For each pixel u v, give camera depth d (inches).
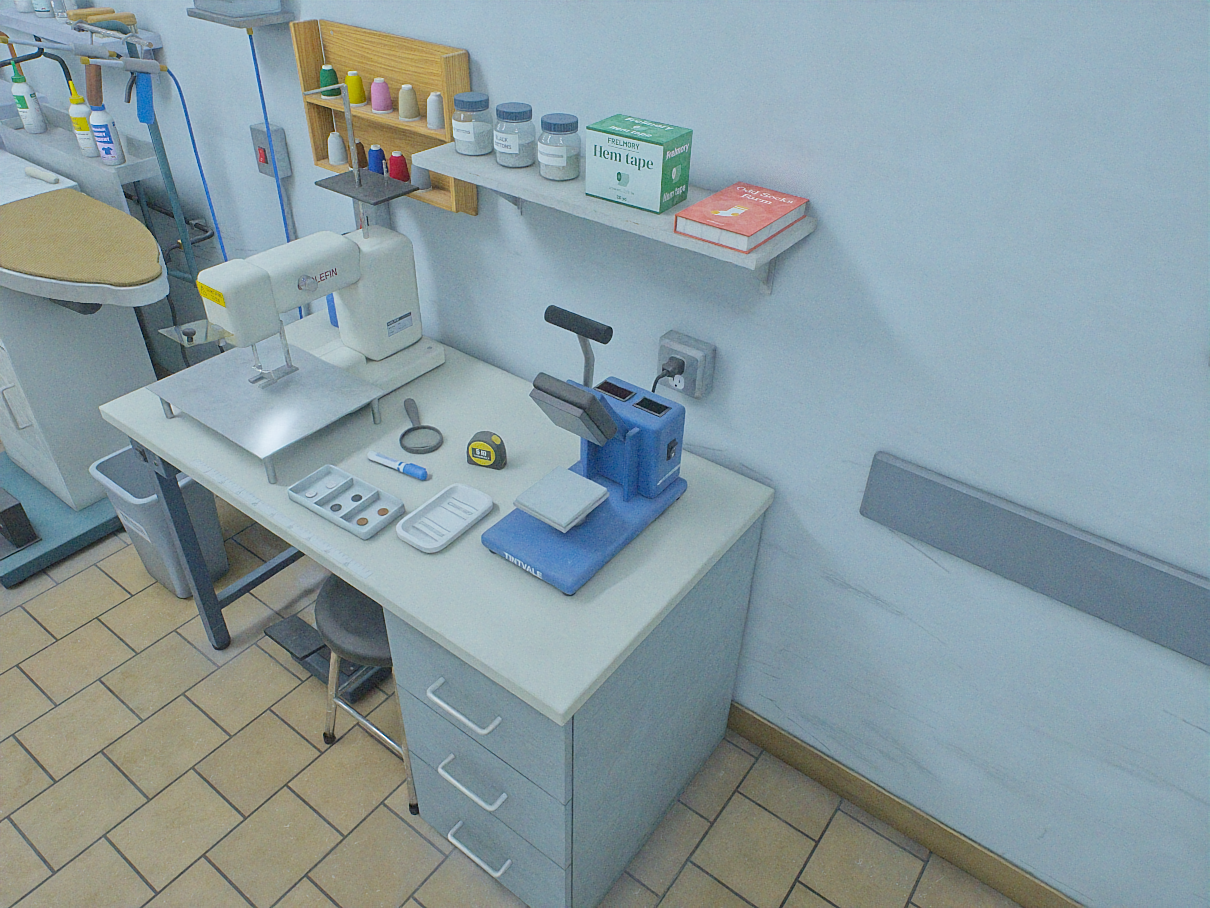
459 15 62.30
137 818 73.22
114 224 81.81
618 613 53.47
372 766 77.78
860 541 62.45
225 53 81.17
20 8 92.45
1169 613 50.12
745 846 72.68
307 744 79.43
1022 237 46.26
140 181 102.85
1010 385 50.41
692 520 60.82
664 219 52.01
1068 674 57.11
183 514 78.05
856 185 50.42
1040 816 64.24
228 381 68.40
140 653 87.43
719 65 52.10
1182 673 52.27
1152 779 56.97
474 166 58.91
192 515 89.26
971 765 66.03
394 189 67.34
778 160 52.63
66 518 99.53
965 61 44.02
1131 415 47.13
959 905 69.22
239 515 104.90
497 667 49.81
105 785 75.60
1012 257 47.04
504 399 72.81
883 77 46.76
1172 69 39.15
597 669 49.90
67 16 85.31
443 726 60.11
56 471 97.63
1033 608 56.39
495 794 60.12
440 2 62.81
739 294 58.86
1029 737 61.46
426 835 72.67
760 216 49.84
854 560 63.61
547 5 57.45
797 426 61.07
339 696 83.83
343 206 81.14
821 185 51.71
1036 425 50.58
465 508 60.80
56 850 70.82
